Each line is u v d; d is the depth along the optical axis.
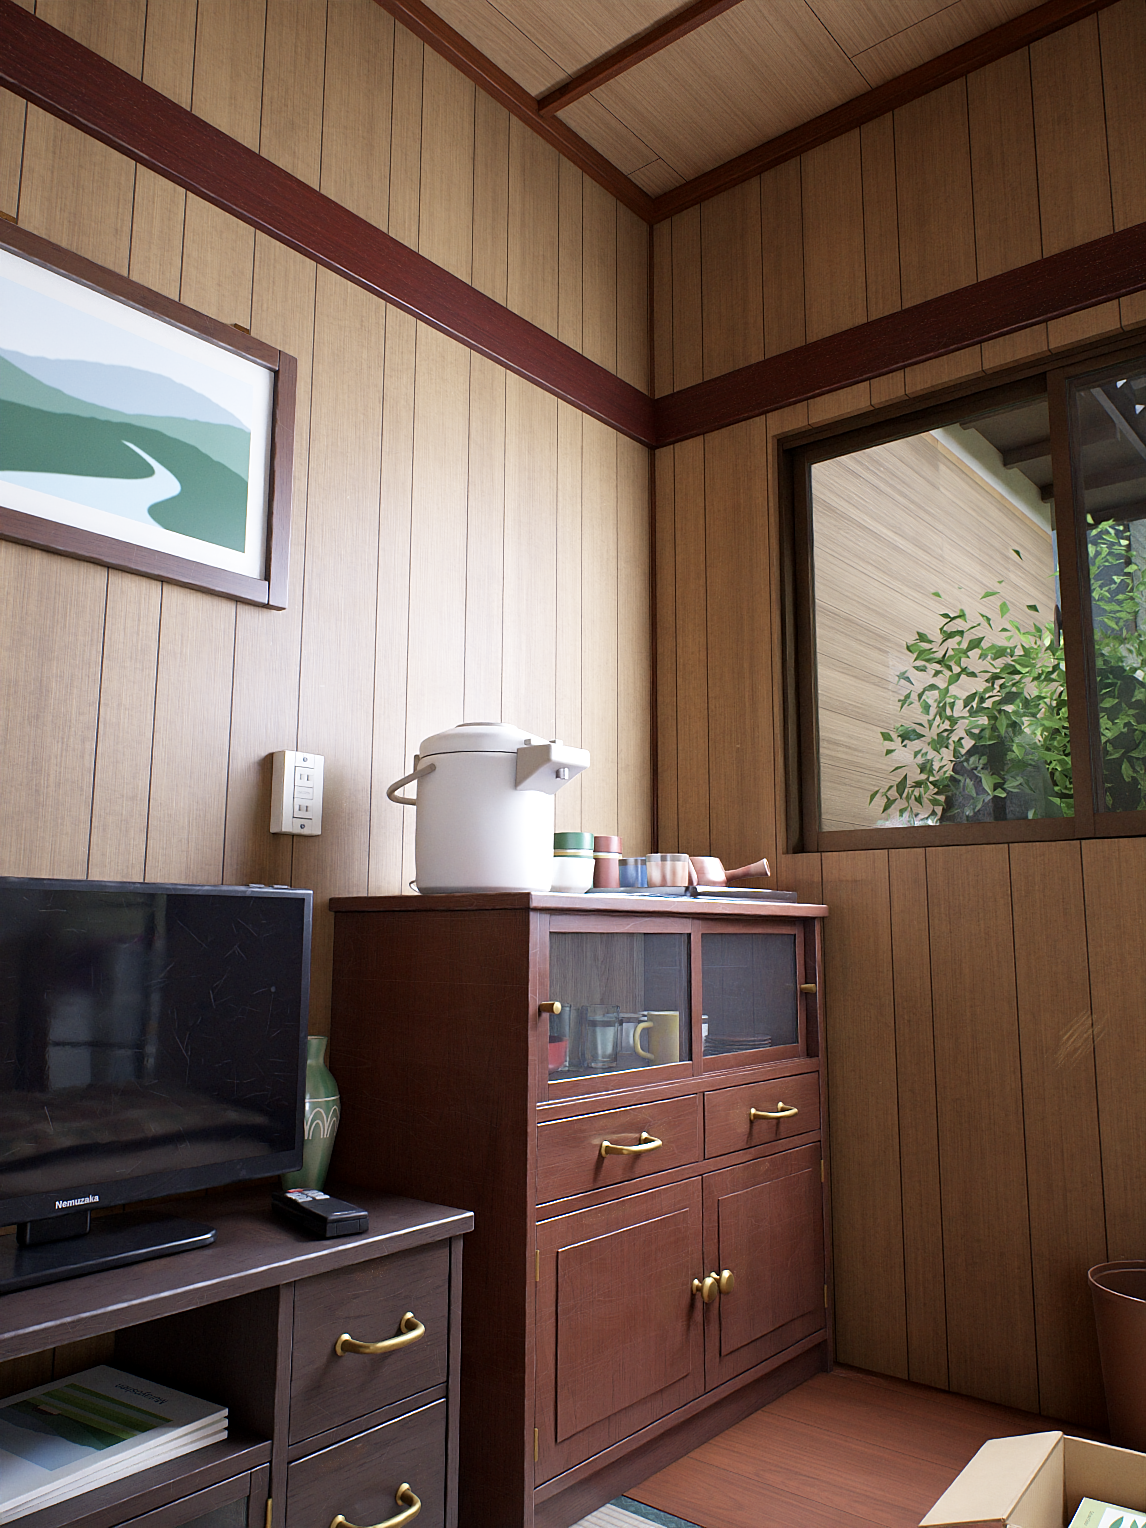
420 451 1.964
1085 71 1.999
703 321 2.478
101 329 1.504
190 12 1.680
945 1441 1.689
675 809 2.370
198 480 1.597
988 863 1.941
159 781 1.523
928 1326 1.912
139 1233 1.186
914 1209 1.951
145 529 1.526
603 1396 1.491
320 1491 1.157
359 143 1.922
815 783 2.242
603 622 2.326
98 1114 1.164
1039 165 2.032
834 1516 1.470
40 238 1.438
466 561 2.027
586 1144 1.517
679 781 2.372
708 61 2.172
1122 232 1.903
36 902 1.136
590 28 2.094
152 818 1.510
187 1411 1.136
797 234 2.348
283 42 1.813
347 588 1.808
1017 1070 1.870
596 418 2.365
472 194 2.135
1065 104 2.015
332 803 1.744
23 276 1.428
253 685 1.654
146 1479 1.038
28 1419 1.116
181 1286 1.054
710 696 2.348
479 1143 1.479
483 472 2.085
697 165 2.465
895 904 2.039
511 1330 1.408
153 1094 1.212
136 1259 1.122
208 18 1.705
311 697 1.733
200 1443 1.102
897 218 2.203
